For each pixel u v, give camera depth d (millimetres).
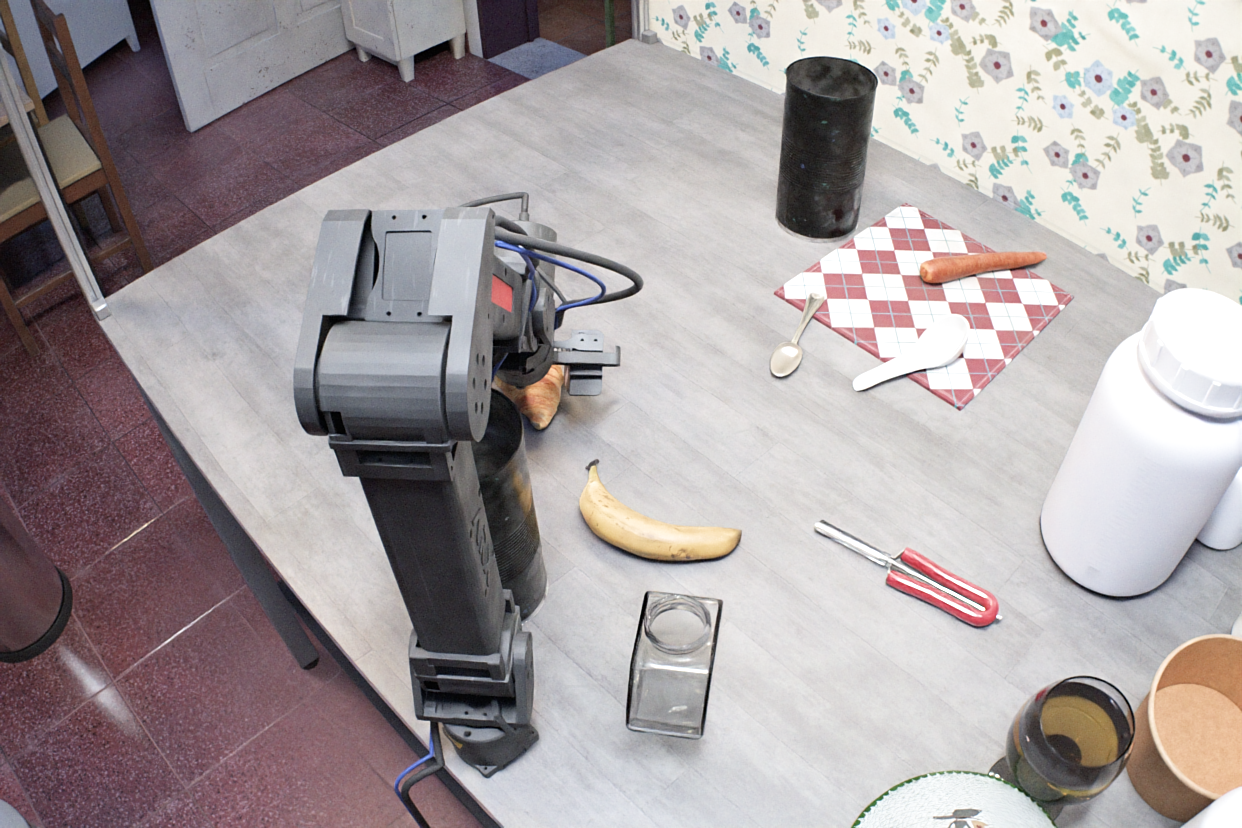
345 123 3107
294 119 3152
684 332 1029
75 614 1817
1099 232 1095
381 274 486
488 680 628
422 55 3432
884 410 948
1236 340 625
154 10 2772
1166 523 694
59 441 2156
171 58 2909
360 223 474
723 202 1189
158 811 1530
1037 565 816
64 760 1583
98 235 2751
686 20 1428
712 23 1392
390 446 462
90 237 2748
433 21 3203
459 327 452
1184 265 1021
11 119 871
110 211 2695
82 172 2192
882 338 1012
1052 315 1034
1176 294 660
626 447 924
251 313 1072
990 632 773
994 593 799
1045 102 1054
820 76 1070
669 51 1478
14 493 2042
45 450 2136
